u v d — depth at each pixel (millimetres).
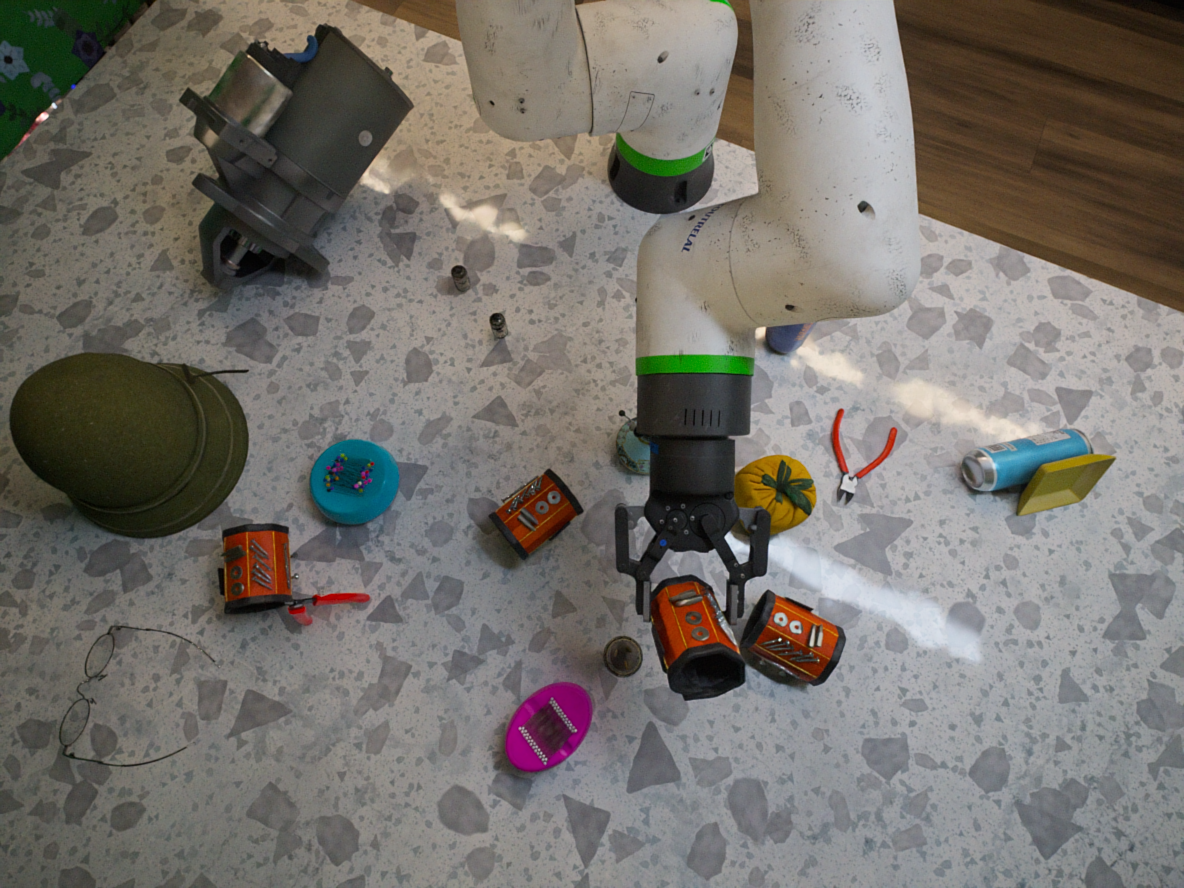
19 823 692
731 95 2014
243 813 692
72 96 1003
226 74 702
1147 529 775
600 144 963
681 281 516
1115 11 2104
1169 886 662
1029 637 739
